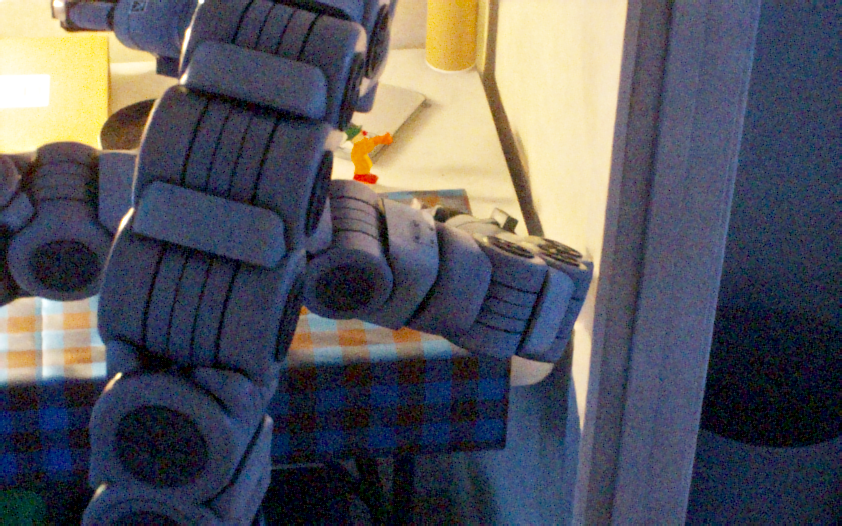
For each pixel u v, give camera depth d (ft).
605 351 6.981
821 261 9.782
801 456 8.810
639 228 6.700
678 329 6.970
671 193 6.586
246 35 4.306
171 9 5.705
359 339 7.256
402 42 8.770
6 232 5.654
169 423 4.234
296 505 9.072
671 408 7.173
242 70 4.251
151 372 4.232
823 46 9.078
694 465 8.997
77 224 5.605
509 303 6.045
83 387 7.039
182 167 4.176
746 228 9.605
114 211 5.647
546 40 7.571
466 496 9.828
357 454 7.383
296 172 4.157
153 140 4.180
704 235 6.753
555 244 6.559
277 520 9.101
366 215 5.917
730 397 9.756
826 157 9.431
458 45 8.506
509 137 8.392
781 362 9.617
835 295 9.915
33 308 7.325
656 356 6.973
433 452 7.422
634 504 7.360
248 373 4.212
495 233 6.842
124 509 4.350
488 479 9.383
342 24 4.354
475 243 6.033
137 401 4.232
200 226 4.158
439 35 8.491
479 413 7.345
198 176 4.173
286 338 4.274
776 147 9.360
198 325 4.168
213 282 4.162
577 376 7.164
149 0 5.733
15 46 8.232
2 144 7.718
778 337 9.556
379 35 4.601
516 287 6.037
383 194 7.913
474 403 7.315
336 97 4.290
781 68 9.115
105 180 5.718
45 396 7.034
